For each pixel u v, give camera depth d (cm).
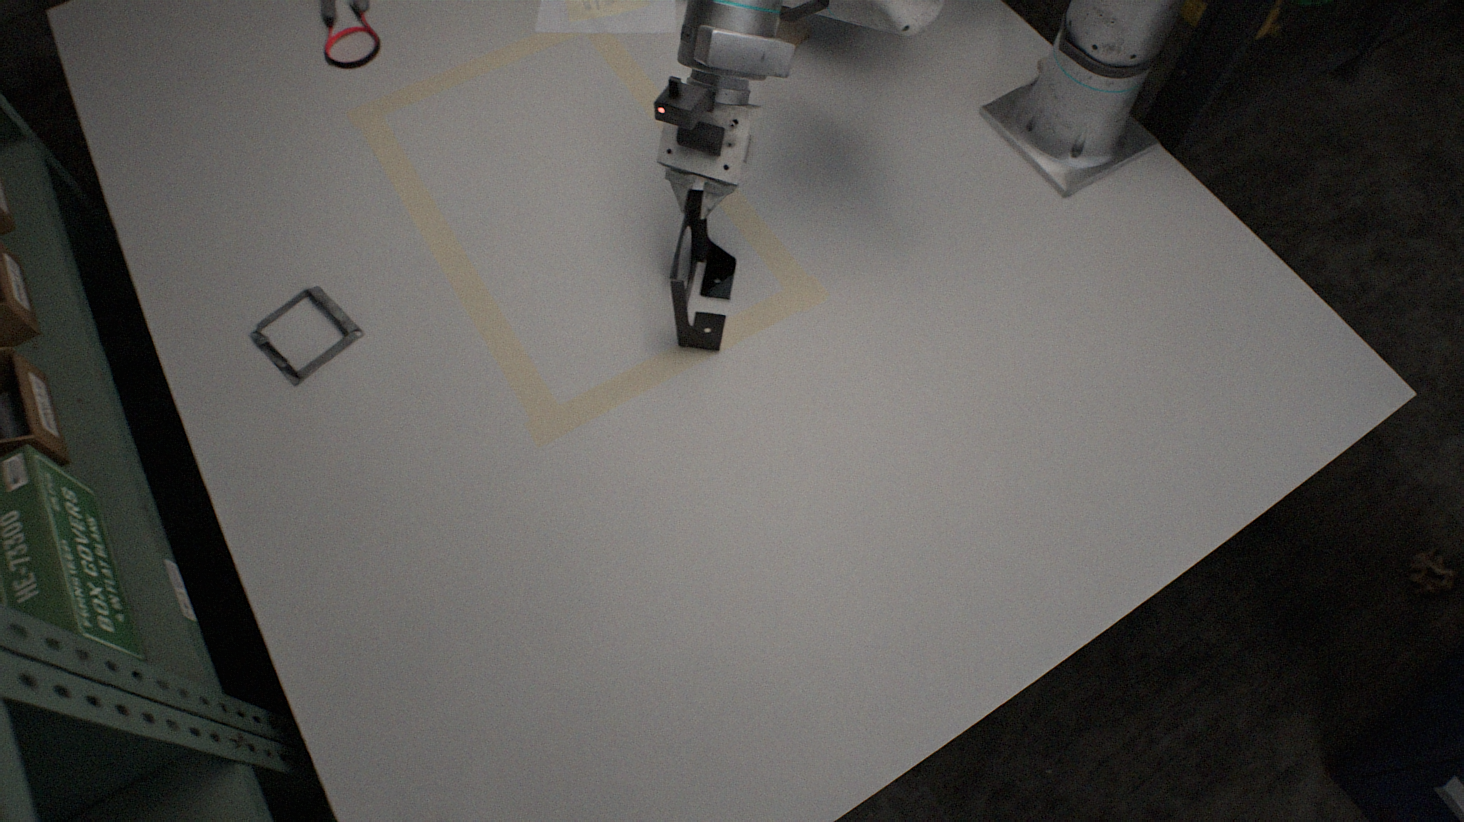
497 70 132.0
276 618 94.7
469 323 111.8
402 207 120.0
